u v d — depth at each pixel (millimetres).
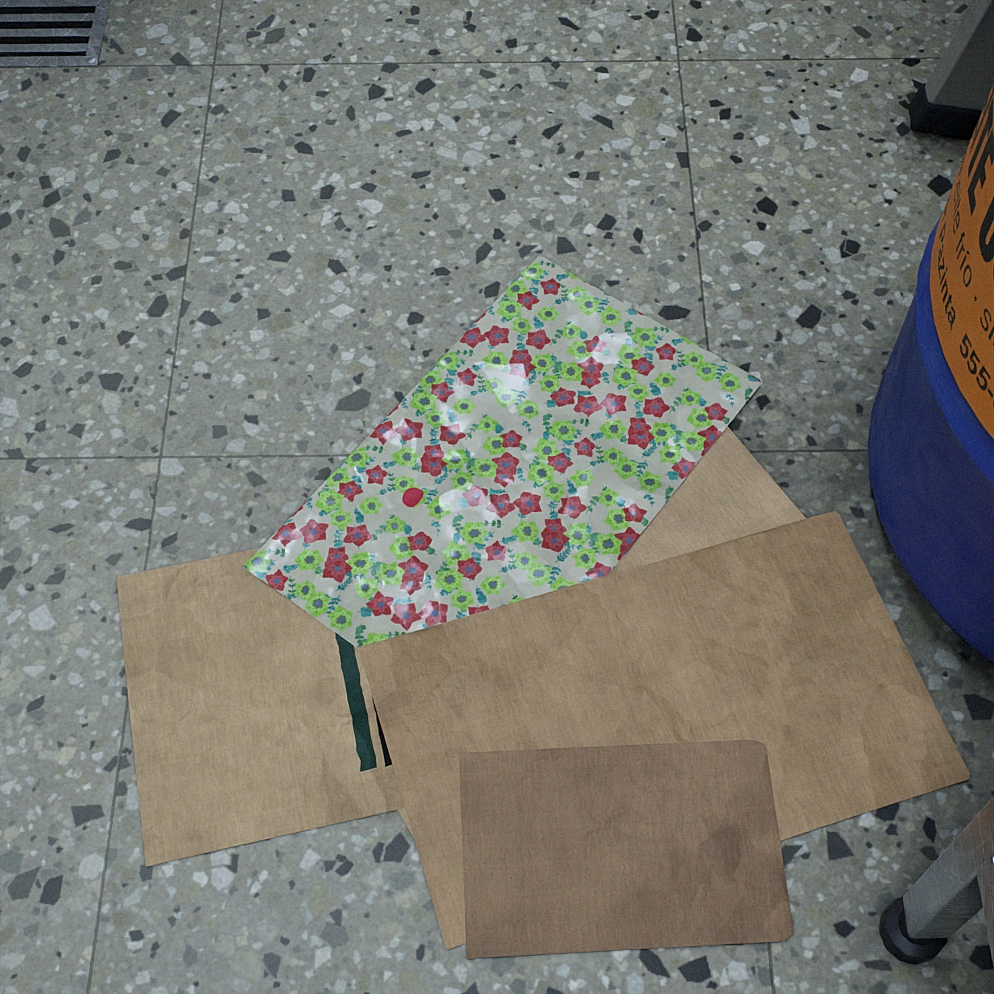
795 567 961
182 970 830
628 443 1013
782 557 965
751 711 909
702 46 1225
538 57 1219
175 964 832
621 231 1118
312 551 968
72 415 1031
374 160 1158
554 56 1219
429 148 1165
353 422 1027
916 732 902
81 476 1004
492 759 889
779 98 1192
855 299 1082
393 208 1131
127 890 854
